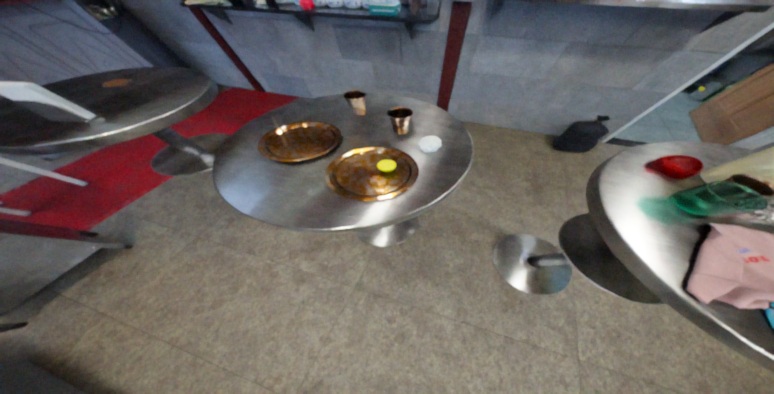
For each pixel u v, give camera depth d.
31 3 1.512
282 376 0.922
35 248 0.969
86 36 1.765
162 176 1.700
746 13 1.036
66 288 1.157
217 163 0.503
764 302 0.299
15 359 0.961
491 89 1.785
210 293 1.140
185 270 1.219
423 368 0.939
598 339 1.006
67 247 1.055
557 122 1.908
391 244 1.299
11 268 0.931
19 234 0.918
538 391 0.890
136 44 2.172
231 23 1.871
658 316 1.066
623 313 1.075
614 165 0.496
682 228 0.387
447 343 0.997
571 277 1.190
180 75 0.831
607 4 1.027
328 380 0.914
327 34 1.732
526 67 1.547
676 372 0.929
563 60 1.440
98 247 1.157
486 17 1.336
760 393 0.885
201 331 1.029
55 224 1.414
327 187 0.453
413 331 1.027
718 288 0.309
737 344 0.289
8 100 0.703
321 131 0.584
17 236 0.914
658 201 0.427
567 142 1.767
